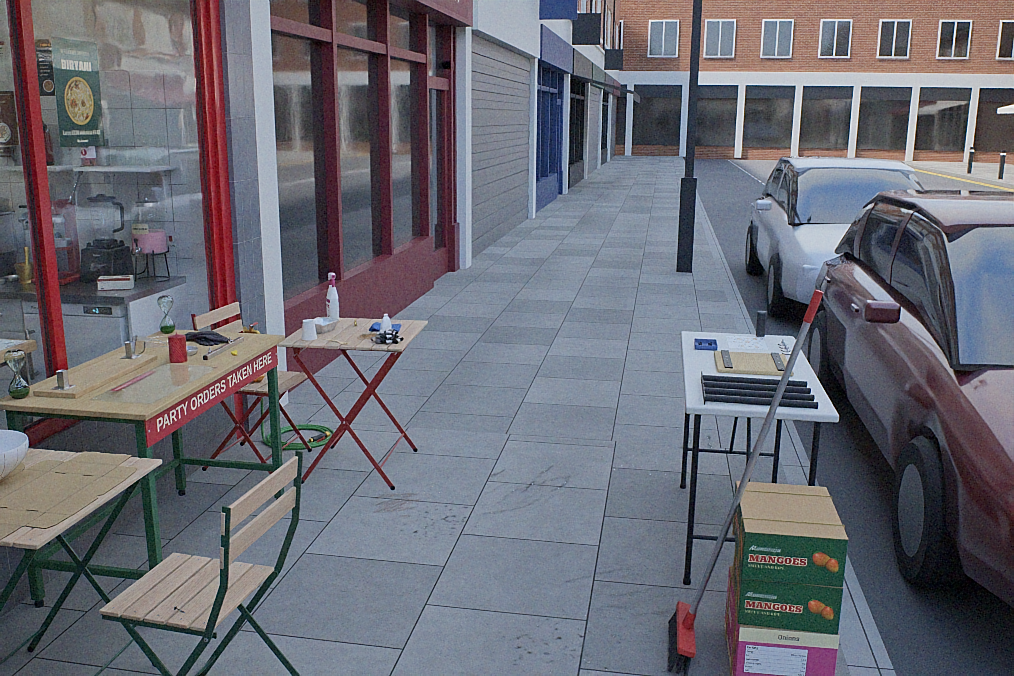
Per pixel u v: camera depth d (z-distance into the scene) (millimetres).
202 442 4652
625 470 4650
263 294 5225
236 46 4735
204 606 2469
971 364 3721
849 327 5165
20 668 2923
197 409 3369
